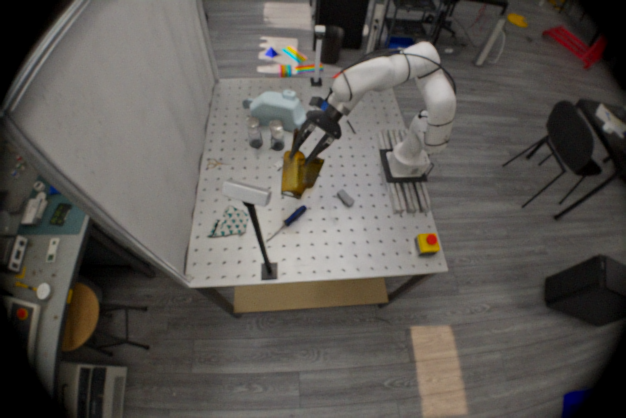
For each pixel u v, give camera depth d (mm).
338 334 1717
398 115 1443
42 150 356
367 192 1200
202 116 1283
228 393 1516
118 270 1800
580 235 2180
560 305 1767
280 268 1016
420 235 1058
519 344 1735
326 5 2727
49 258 1018
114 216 582
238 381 1551
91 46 492
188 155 1058
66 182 409
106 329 1614
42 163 358
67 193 427
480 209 2233
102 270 1789
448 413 1526
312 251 1056
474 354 1697
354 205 1165
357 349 1682
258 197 532
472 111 2809
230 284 976
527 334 1769
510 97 2995
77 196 437
